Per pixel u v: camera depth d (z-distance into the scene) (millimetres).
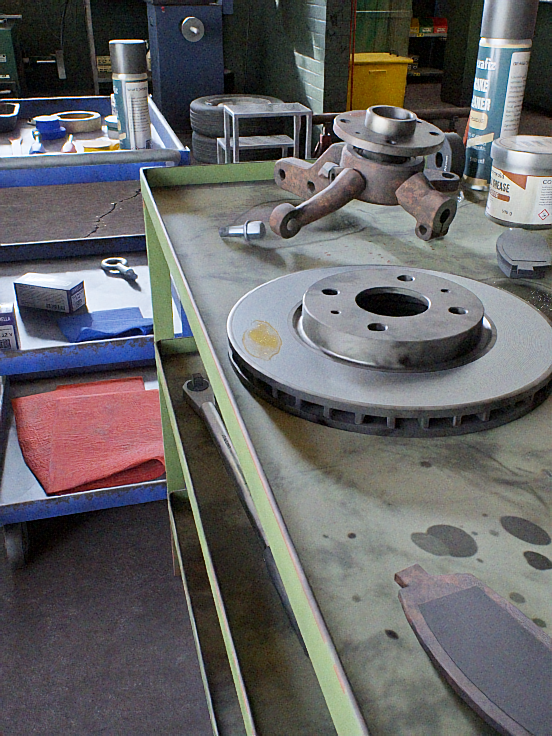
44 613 1421
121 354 1345
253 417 494
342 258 763
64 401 1841
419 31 7496
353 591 358
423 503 416
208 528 774
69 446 1669
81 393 1881
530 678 303
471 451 461
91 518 1665
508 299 617
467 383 492
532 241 762
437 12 7871
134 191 4054
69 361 1325
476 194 980
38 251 1801
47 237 3366
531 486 431
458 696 307
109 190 4068
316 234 830
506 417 486
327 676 294
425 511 410
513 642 319
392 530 396
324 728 572
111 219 3608
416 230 813
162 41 5120
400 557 378
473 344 537
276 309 596
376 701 304
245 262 751
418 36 7483
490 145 968
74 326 1471
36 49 7062
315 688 603
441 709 301
